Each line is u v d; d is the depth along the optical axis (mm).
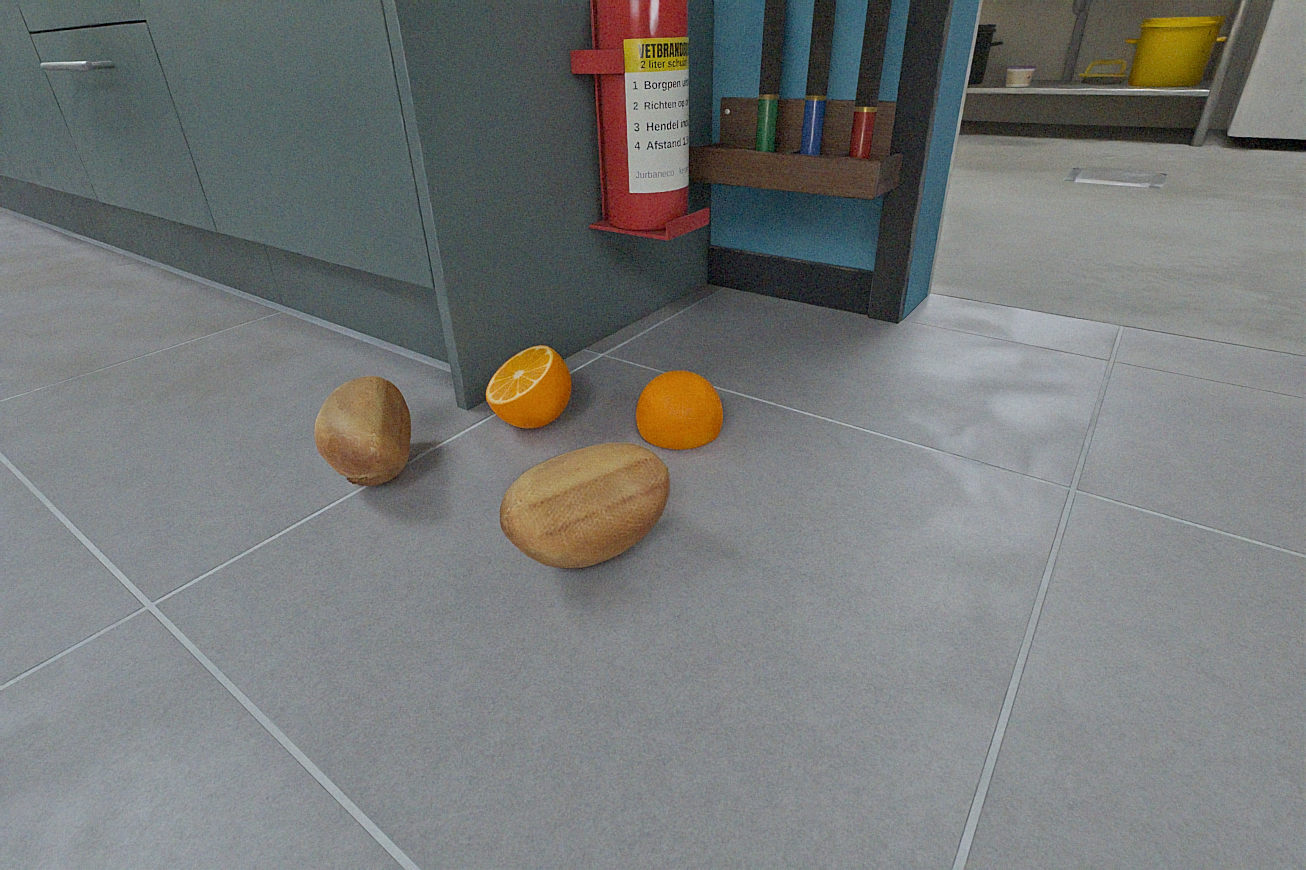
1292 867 360
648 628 524
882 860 371
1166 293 1124
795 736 439
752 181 980
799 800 402
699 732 444
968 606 532
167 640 527
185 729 457
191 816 405
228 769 431
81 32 1056
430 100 685
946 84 916
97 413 867
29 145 1437
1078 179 1940
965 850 375
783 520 634
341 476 722
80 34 1061
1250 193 1738
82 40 1066
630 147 831
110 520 666
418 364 968
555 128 833
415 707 467
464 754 435
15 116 1414
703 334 1032
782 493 671
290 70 769
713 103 1096
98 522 664
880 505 649
